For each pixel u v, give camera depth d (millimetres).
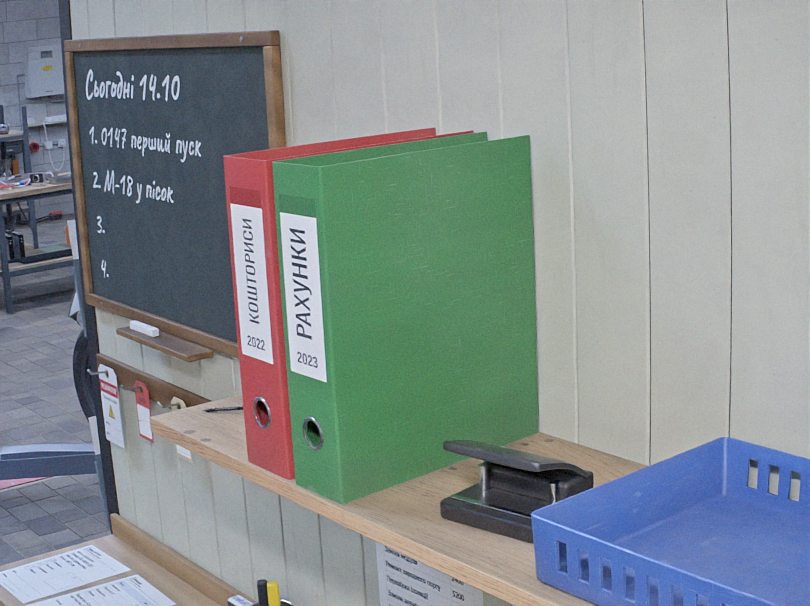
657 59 1192
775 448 1161
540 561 1041
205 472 2061
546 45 1304
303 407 1259
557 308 1361
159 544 2232
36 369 7112
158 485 2214
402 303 1255
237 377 1922
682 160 1192
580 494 1073
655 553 1079
